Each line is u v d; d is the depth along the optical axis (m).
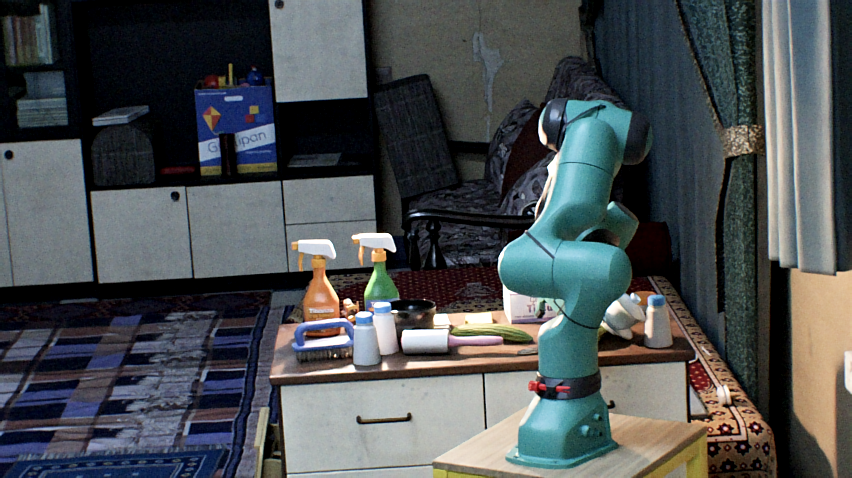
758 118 5.074
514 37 8.553
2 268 8.245
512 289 3.628
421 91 8.186
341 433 4.254
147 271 8.225
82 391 6.895
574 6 8.534
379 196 8.677
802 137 4.088
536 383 3.602
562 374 3.596
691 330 5.672
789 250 4.186
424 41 8.543
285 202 8.185
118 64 8.498
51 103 8.173
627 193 6.900
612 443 3.627
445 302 6.159
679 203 6.325
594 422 3.611
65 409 6.689
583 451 3.590
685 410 4.269
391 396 4.240
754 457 4.785
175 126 8.561
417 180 8.262
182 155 8.589
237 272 8.239
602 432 3.615
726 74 5.121
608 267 3.520
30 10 8.037
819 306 4.864
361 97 8.106
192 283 8.275
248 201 8.179
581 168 3.615
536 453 3.564
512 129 8.172
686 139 6.248
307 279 8.288
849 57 4.093
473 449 3.667
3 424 6.556
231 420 6.457
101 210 8.165
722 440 4.780
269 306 7.956
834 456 4.798
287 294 8.192
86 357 7.349
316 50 8.059
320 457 4.263
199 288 8.280
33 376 7.125
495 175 8.181
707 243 5.875
